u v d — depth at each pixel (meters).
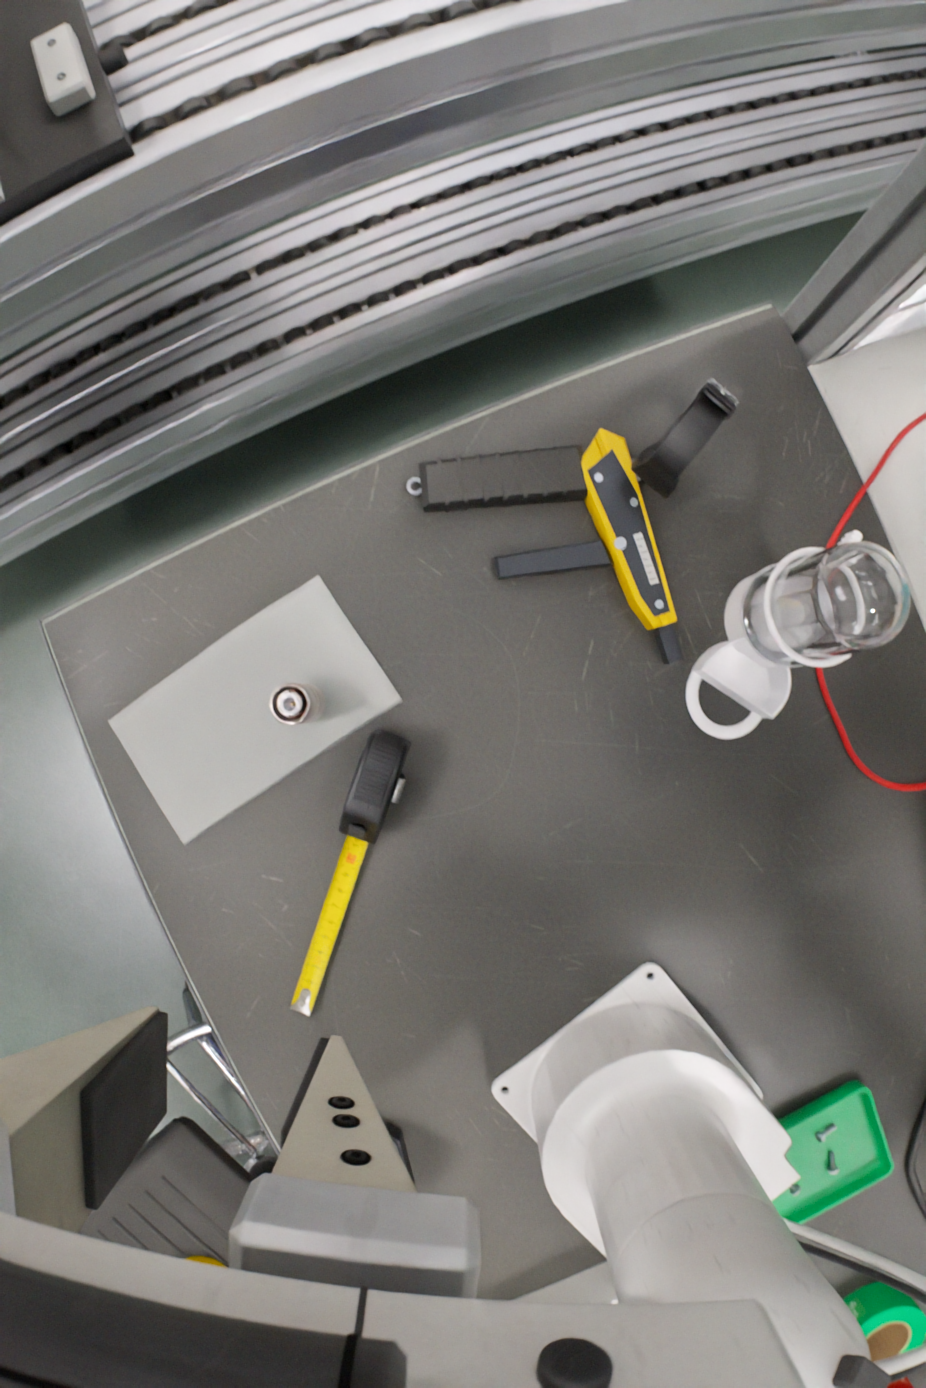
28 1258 0.052
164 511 1.206
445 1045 0.455
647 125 0.937
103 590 0.459
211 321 0.918
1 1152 0.072
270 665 0.456
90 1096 0.095
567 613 0.462
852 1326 0.203
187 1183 0.643
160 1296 0.052
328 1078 0.110
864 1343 0.199
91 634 0.456
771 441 0.468
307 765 0.457
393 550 0.461
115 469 0.931
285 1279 0.057
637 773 0.461
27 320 0.588
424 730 0.459
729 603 0.458
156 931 1.190
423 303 0.906
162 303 0.919
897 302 0.396
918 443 0.471
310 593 0.457
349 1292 0.057
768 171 0.956
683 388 0.468
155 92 0.500
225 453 1.211
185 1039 0.946
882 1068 0.460
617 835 0.460
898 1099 0.460
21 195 0.465
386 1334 0.052
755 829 0.462
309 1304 0.055
